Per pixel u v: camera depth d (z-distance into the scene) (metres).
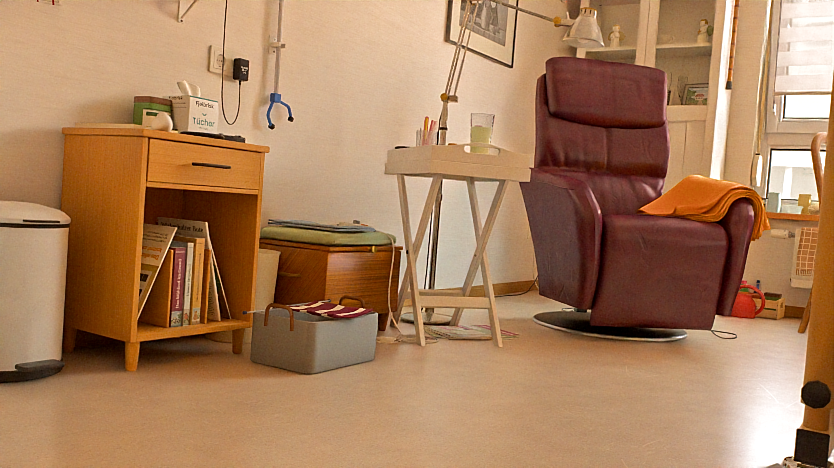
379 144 3.124
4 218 1.635
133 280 1.812
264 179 2.601
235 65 2.423
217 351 2.145
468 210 3.775
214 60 2.367
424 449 1.426
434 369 2.124
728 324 3.580
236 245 2.167
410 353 2.324
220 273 2.202
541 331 2.946
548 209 2.947
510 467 1.363
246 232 2.145
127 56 2.124
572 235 2.774
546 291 3.049
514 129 4.112
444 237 3.608
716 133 4.041
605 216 2.773
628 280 2.752
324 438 1.447
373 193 3.118
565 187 2.779
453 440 1.494
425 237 3.471
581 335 2.921
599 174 3.289
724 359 2.632
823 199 1.075
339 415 1.607
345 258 2.433
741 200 2.893
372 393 1.810
